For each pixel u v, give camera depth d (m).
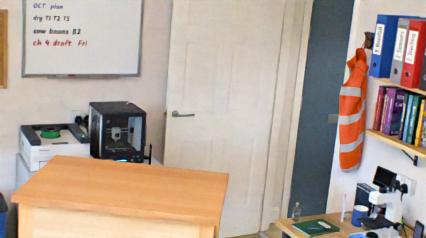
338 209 4.173
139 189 3.338
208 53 4.505
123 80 4.499
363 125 3.866
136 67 4.504
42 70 4.230
